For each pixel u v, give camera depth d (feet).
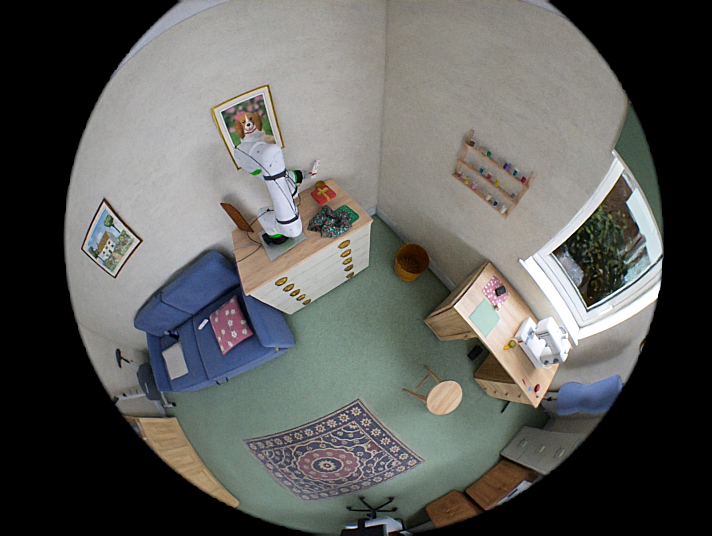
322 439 2.668
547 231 1.964
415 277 5.535
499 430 2.035
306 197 4.298
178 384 1.816
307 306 5.339
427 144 3.560
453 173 3.306
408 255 6.248
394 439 2.699
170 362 2.152
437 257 5.480
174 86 0.775
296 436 2.621
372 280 5.896
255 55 1.415
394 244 6.720
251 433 2.302
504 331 2.546
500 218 2.877
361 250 4.688
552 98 0.809
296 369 4.109
